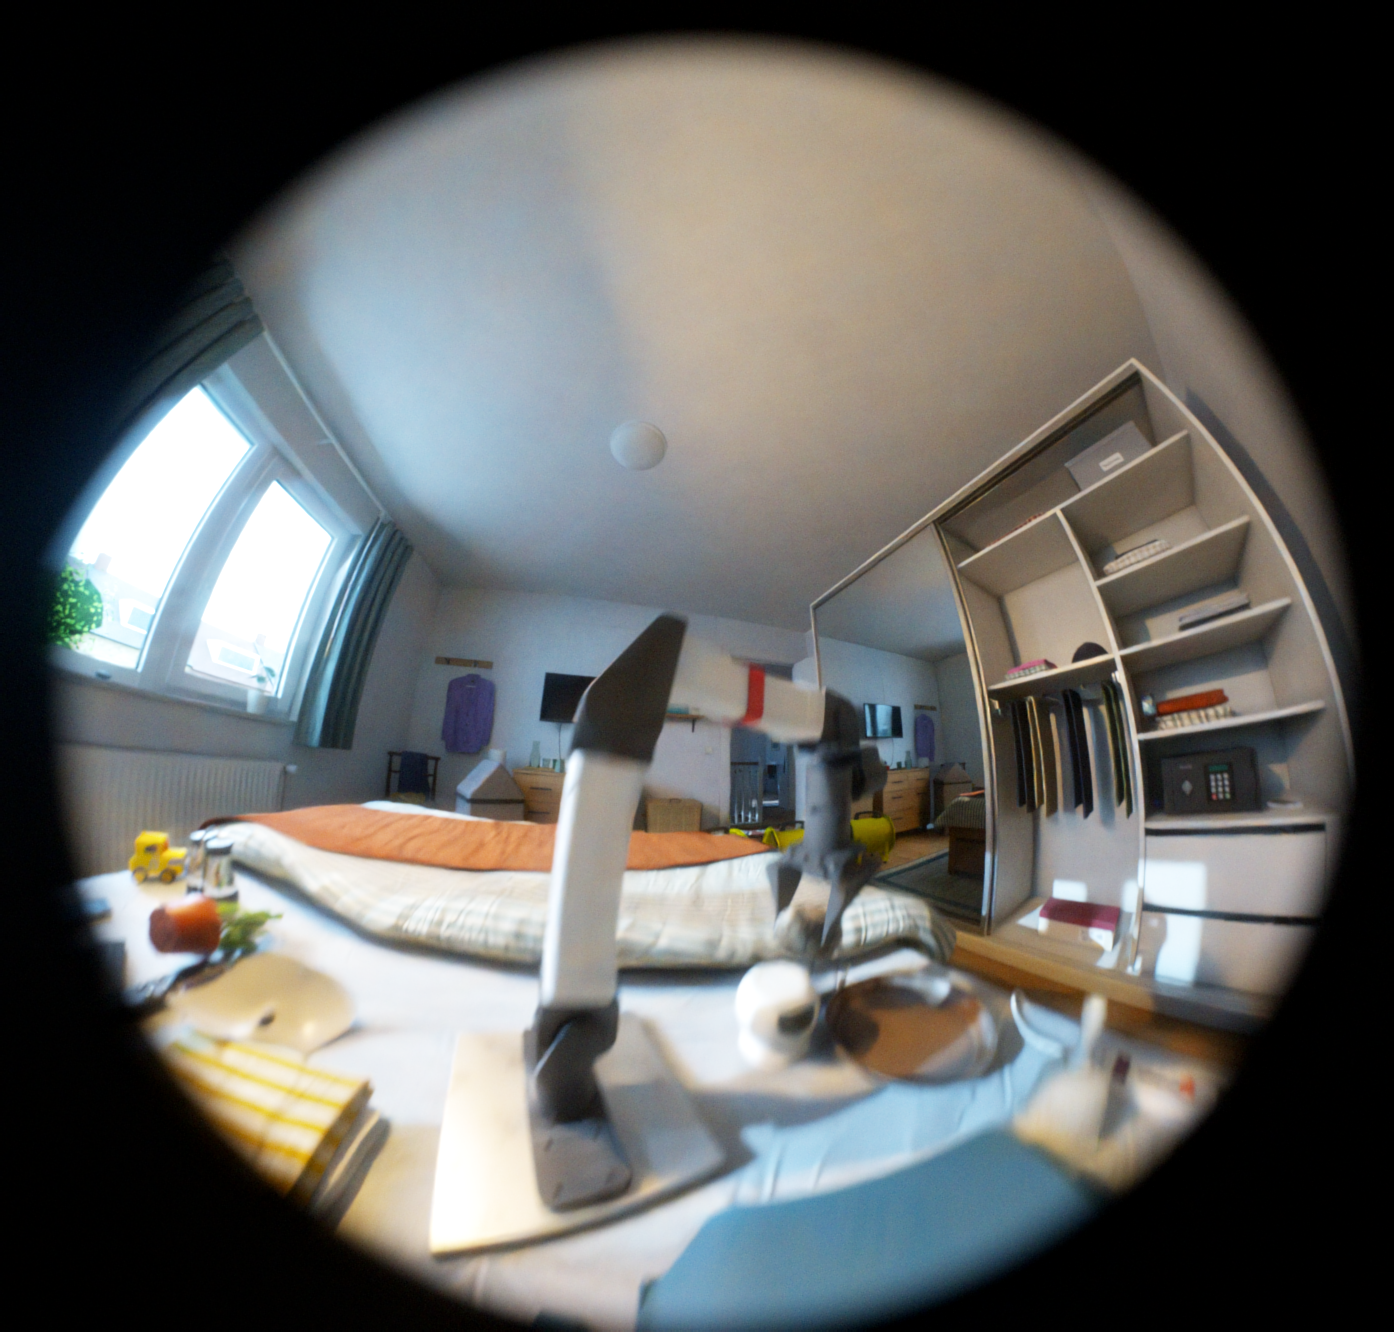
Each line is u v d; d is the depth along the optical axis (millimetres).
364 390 691
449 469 1288
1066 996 436
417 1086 110
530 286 554
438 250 333
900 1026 229
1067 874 890
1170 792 423
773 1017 223
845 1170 85
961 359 705
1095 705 910
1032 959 616
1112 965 392
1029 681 947
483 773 1587
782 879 342
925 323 622
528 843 811
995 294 422
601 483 1583
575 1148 98
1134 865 607
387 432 940
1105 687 705
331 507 1020
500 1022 227
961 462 1194
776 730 322
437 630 2385
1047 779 889
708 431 1272
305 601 1020
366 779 1555
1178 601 529
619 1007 171
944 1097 124
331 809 609
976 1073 123
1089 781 760
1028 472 887
